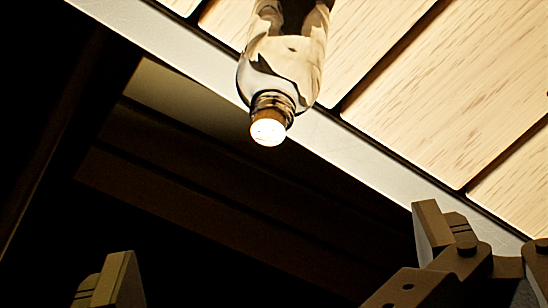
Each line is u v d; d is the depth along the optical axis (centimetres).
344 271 100.7
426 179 57.3
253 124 42.3
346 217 96.1
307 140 55.6
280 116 42.6
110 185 93.9
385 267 100.3
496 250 60.7
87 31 137.6
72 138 149.3
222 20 50.9
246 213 96.2
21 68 141.7
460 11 50.4
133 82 86.6
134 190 94.3
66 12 135.9
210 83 53.3
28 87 143.5
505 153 56.9
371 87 53.4
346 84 53.3
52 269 166.6
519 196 58.0
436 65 52.4
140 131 89.9
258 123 42.2
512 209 58.7
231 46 51.9
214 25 51.1
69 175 153.8
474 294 23.7
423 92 53.5
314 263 100.0
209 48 51.9
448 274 21.7
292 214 95.9
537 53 51.9
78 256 164.7
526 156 56.2
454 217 27.4
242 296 170.5
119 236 161.8
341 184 93.5
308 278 101.4
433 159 56.3
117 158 91.9
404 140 55.5
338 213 95.8
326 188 93.9
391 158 56.4
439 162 56.5
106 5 50.4
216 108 88.2
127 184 93.8
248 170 92.6
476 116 54.4
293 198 94.7
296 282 167.9
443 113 54.3
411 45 51.7
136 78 86.3
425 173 57.4
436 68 52.5
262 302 171.1
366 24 51.0
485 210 59.2
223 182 93.5
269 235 97.7
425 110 54.2
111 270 25.8
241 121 89.1
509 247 60.5
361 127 55.0
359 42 51.7
